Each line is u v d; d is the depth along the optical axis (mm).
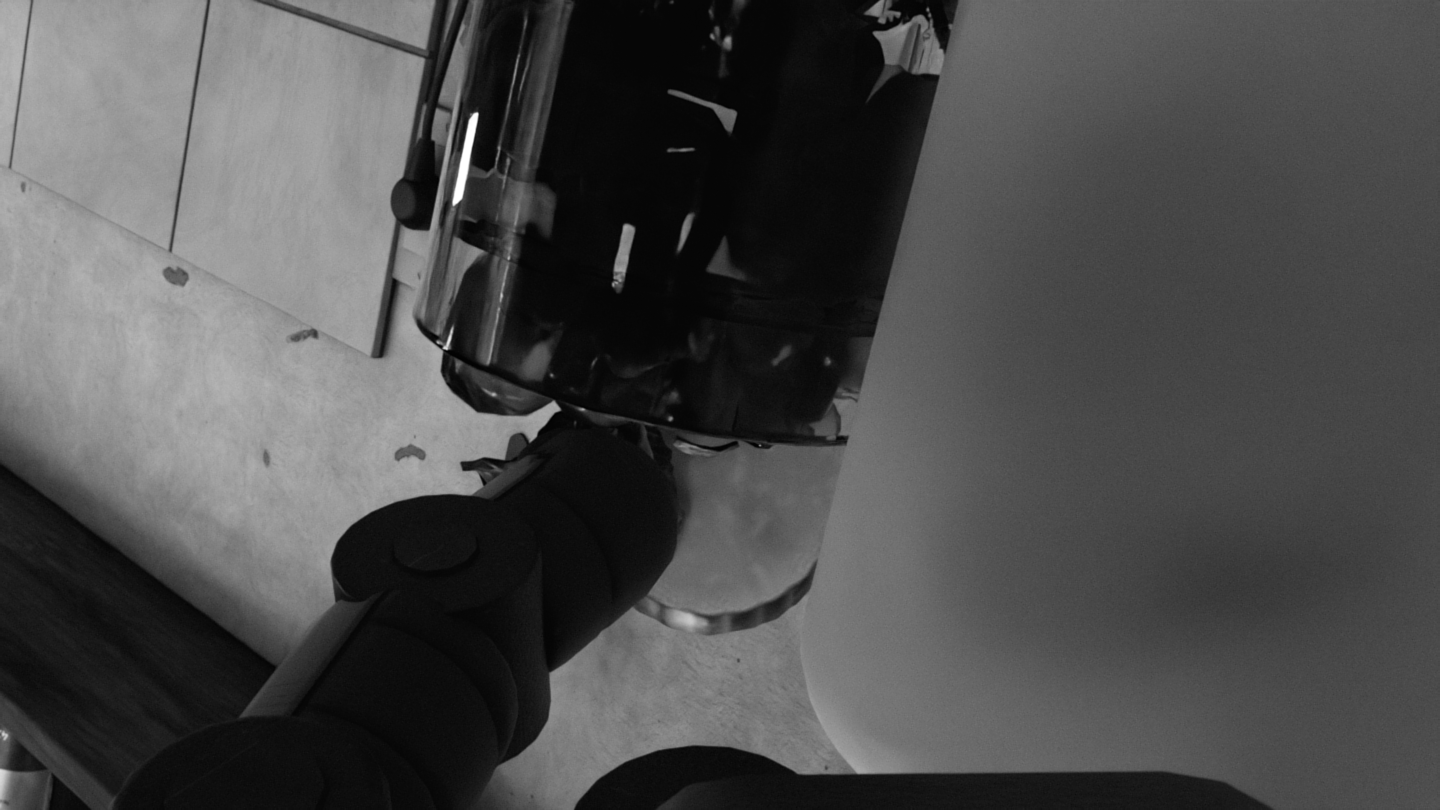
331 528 1333
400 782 148
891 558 189
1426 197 161
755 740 1066
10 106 1608
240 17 1371
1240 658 171
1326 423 166
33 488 1624
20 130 1597
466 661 160
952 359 183
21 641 1329
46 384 1603
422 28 1230
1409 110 159
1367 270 163
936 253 186
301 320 1331
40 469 1615
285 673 156
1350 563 169
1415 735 178
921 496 185
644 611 278
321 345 1335
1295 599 170
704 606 272
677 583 271
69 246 1570
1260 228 163
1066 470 173
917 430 186
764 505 270
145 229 1467
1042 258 174
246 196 1372
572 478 179
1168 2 165
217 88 1394
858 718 192
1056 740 177
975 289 180
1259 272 164
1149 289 168
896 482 189
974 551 180
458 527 171
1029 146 175
